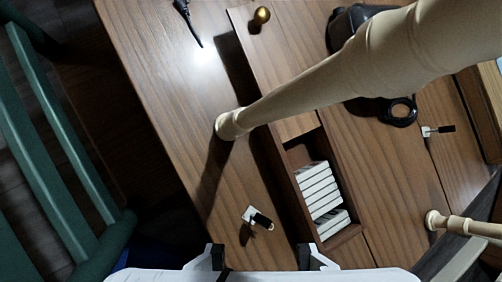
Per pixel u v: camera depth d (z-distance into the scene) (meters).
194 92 0.293
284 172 0.281
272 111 0.171
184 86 0.291
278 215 0.313
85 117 0.518
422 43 0.071
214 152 0.295
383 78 0.086
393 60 0.081
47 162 0.265
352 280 0.162
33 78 0.342
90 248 0.259
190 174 0.285
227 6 0.315
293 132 0.284
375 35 0.084
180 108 0.287
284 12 0.339
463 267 0.587
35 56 0.372
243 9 0.278
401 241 0.370
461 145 0.432
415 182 0.388
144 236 0.758
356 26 0.308
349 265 0.338
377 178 0.364
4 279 0.136
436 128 0.413
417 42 0.072
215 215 0.289
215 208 0.290
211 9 0.308
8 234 0.161
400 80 0.084
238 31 0.274
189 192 0.283
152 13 0.286
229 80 0.308
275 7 0.336
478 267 1.525
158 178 0.552
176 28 0.293
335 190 0.308
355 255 0.343
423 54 0.073
